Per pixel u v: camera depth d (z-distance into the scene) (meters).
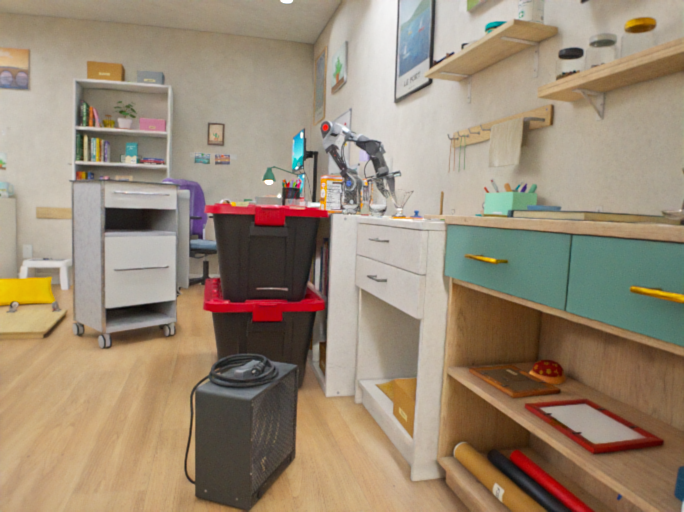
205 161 4.559
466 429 1.343
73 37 4.158
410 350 1.945
